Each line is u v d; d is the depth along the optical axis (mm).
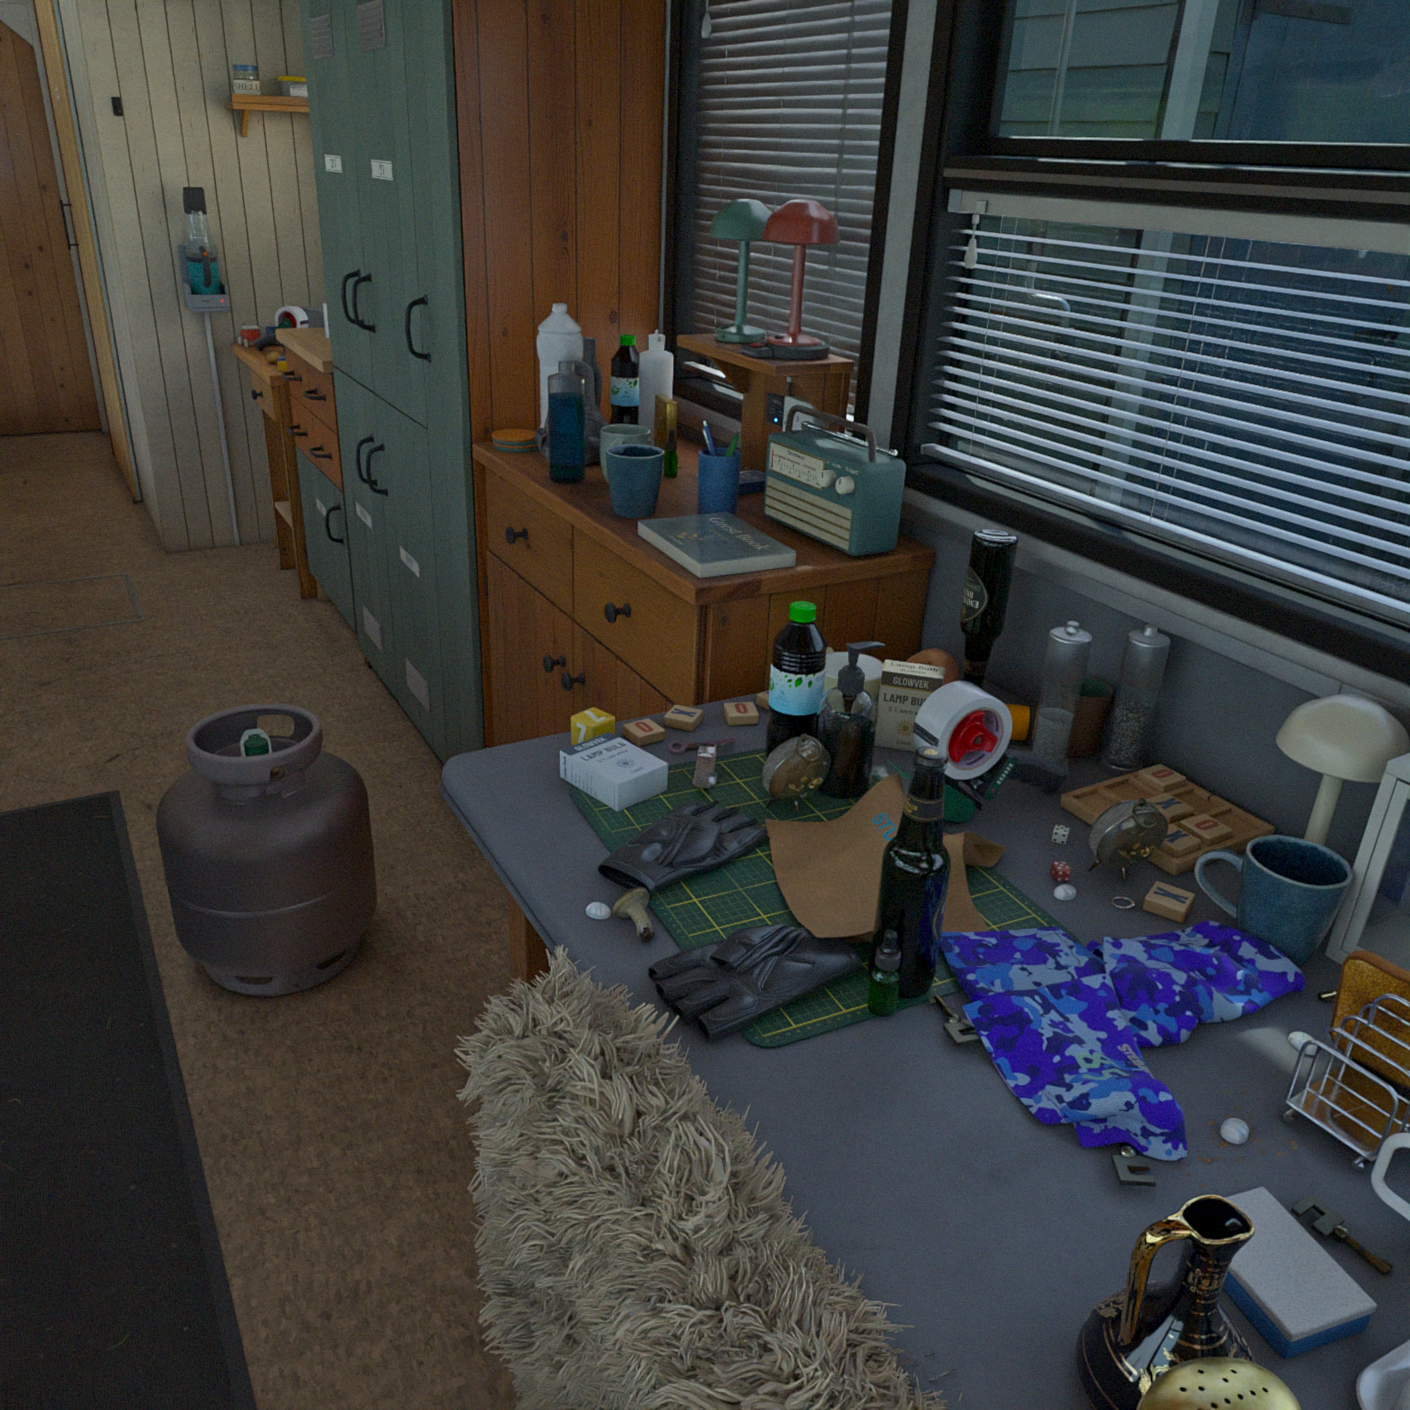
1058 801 1372
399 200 2334
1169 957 1064
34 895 2368
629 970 1058
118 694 3231
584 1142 777
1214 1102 938
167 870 2032
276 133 3965
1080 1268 792
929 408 1748
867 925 1100
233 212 3994
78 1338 1510
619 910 1113
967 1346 736
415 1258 1644
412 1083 1948
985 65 1566
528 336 2241
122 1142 1803
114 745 2965
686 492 1975
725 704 1539
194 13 3725
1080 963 1061
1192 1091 948
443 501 2437
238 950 2030
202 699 3224
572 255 2221
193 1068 1959
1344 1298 749
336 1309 1568
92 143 3946
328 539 3529
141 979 2149
